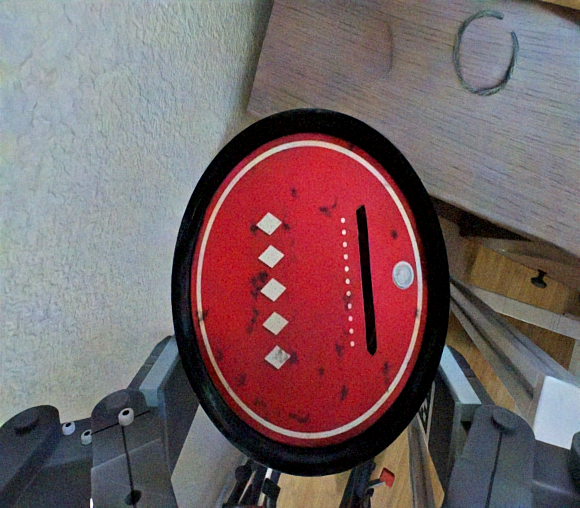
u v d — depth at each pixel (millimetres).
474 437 75
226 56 407
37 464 72
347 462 99
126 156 311
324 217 110
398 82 369
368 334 186
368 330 190
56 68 233
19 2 203
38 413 78
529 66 333
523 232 337
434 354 100
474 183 349
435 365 98
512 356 386
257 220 111
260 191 111
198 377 106
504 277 1044
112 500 56
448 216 1007
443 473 93
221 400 109
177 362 100
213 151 440
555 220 328
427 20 359
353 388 106
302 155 111
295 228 110
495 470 68
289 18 404
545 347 1015
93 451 71
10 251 240
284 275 109
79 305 311
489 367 1060
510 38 337
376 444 100
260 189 111
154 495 57
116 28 266
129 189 326
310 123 109
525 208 336
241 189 112
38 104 229
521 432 76
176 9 316
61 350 307
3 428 76
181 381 103
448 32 353
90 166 280
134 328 395
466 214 942
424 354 104
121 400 82
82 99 257
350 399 106
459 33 347
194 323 110
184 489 703
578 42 321
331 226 109
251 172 112
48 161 247
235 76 437
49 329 289
